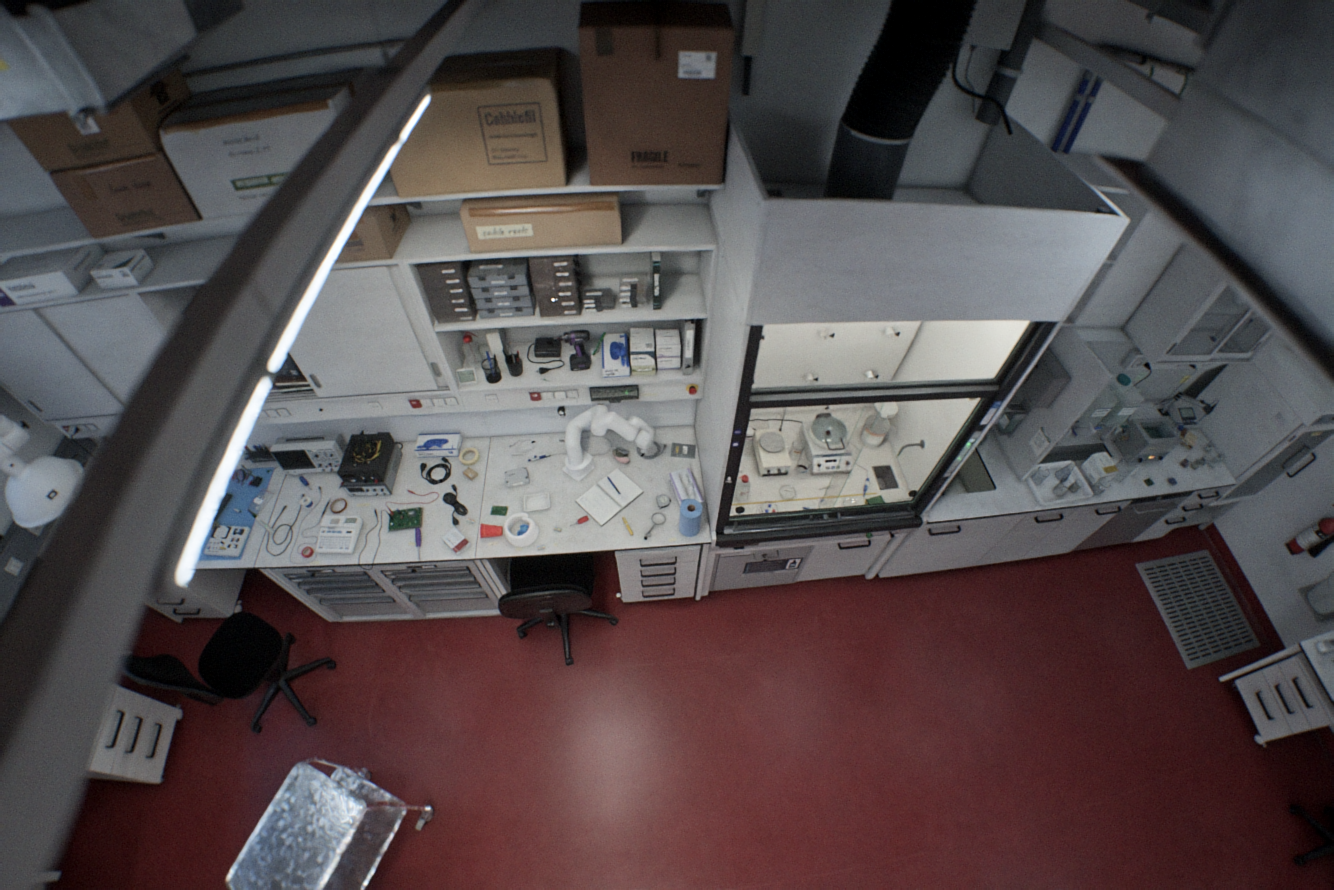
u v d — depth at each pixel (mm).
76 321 1880
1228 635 3367
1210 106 581
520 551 2676
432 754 2835
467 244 1983
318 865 1866
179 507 407
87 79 897
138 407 403
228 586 3118
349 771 2419
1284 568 3242
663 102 1587
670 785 2819
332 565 2570
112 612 325
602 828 2669
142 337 2012
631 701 3089
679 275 2468
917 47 1428
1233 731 2942
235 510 2700
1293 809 2573
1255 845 2499
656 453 3080
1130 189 688
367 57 1623
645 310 2304
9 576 2211
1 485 2258
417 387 2455
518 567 2980
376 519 2739
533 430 3107
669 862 2583
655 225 2103
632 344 2534
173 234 1972
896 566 3402
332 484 2853
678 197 2203
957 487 3352
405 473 2924
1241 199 564
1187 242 609
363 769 2653
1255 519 3492
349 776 2413
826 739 2993
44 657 271
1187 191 641
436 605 3205
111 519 337
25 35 825
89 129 1319
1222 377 3242
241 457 2927
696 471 3022
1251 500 3527
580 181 1806
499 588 3026
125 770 2250
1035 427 2903
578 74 1778
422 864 2487
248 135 1460
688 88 1560
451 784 2747
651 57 1478
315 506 2760
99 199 1491
